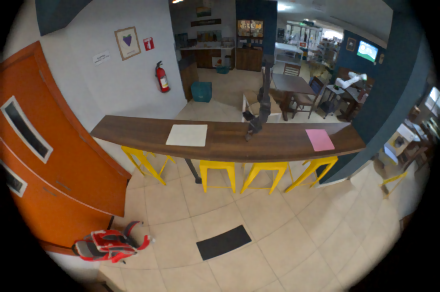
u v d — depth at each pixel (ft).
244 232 3.198
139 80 5.387
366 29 6.701
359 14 4.148
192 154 2.562
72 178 1.855
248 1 10.692
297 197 3.966
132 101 5.225
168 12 5.731
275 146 2.558
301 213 3.357
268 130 2.952
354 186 3.296
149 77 5.968
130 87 4.965
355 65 8.287
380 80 1.453
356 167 2.876
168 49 6.776
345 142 2.243
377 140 1.773
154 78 6.328
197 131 3.090
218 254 2.537
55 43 1.354
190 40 16.220
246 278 1.676
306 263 1.566
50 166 1.194
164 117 7.772
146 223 3.385
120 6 3.100
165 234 3.136
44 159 1.053
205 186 4.193
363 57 7.088
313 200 3.636
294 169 5.072
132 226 3.048
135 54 4.707
